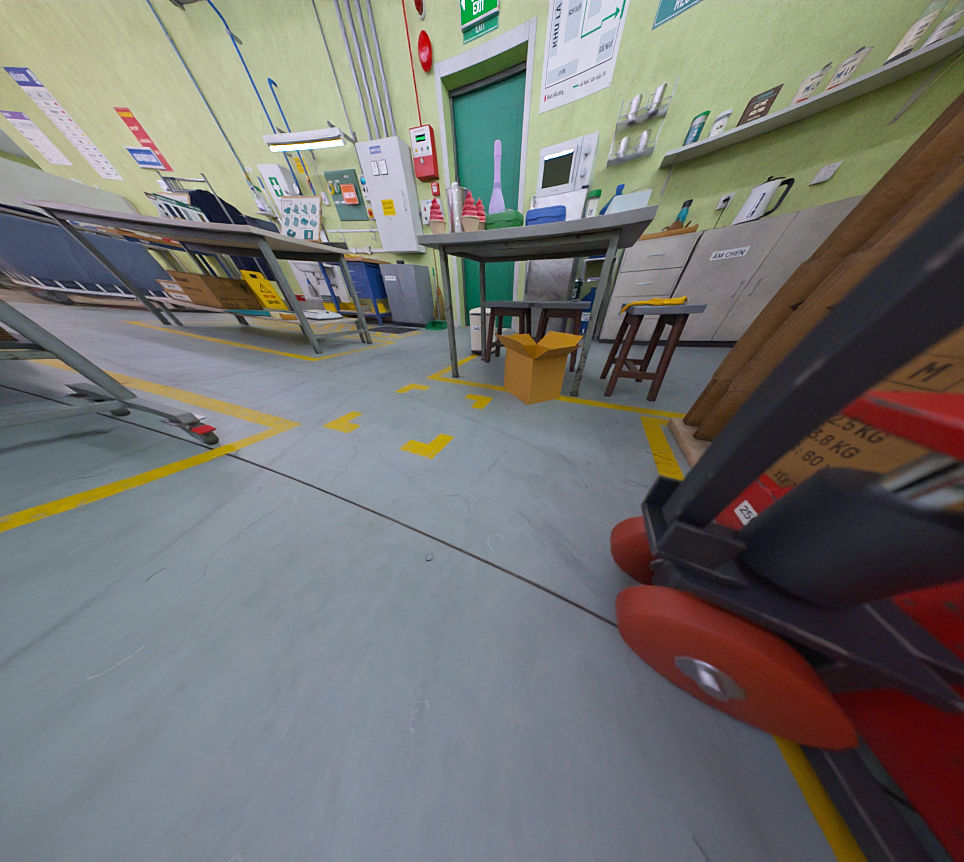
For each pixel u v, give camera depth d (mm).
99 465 785
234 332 2676
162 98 3792
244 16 2957
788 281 662
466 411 1110
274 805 303
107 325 2463
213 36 3169
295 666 378
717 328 2146
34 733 373
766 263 1897
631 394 1297
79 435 920
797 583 255
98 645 430
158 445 867
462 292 3460
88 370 827
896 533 206
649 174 2207
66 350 802
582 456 810
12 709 393
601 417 1061
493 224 1066
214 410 1093
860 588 234
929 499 204
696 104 2016
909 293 156
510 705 339
